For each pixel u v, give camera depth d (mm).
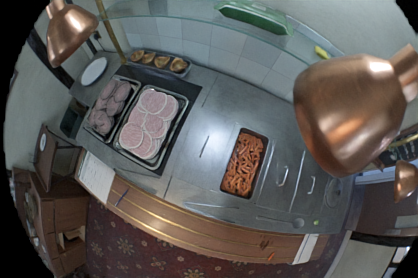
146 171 524
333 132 107
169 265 1046
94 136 507
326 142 115
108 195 513
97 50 733
